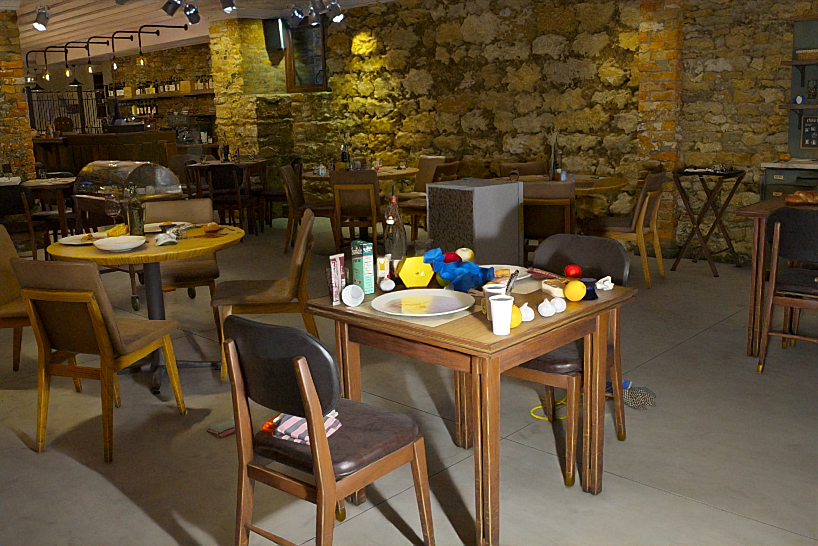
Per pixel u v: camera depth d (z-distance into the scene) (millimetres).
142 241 3699
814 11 5670
